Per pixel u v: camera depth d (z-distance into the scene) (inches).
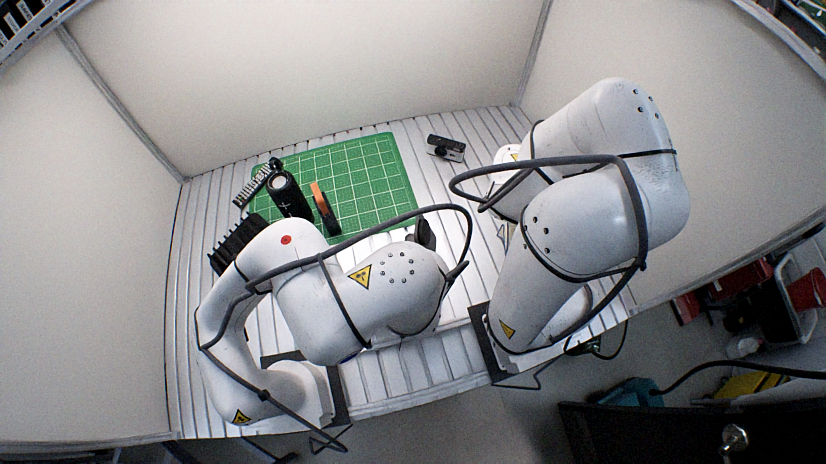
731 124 11.59
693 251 17.20
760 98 8.91
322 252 10.34
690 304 56.44
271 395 12.88
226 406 10.53
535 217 7.67
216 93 24.17
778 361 35.51
